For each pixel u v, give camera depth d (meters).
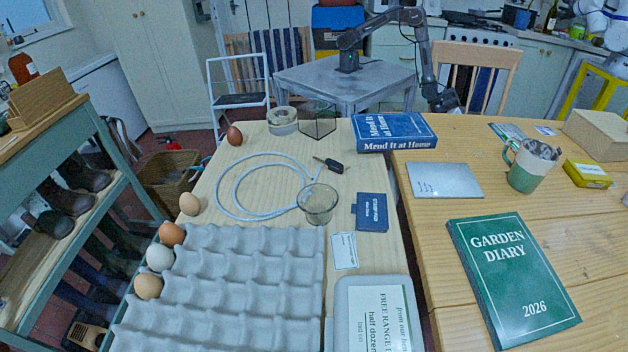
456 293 0.307
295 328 0.287
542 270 0.299
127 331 0.264
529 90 1.617
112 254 1.010
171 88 1.873
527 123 0.661
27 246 0.627
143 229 1.307
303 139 0.648
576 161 0.467
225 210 0.458
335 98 0.783
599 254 0.314
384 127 0.587
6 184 0.438
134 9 1.414
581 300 0.265
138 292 0.289
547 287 0.278
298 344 0.285
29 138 0.504
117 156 0.886
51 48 1.454
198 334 0.290
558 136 0.605
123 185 0.927
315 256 0.347
